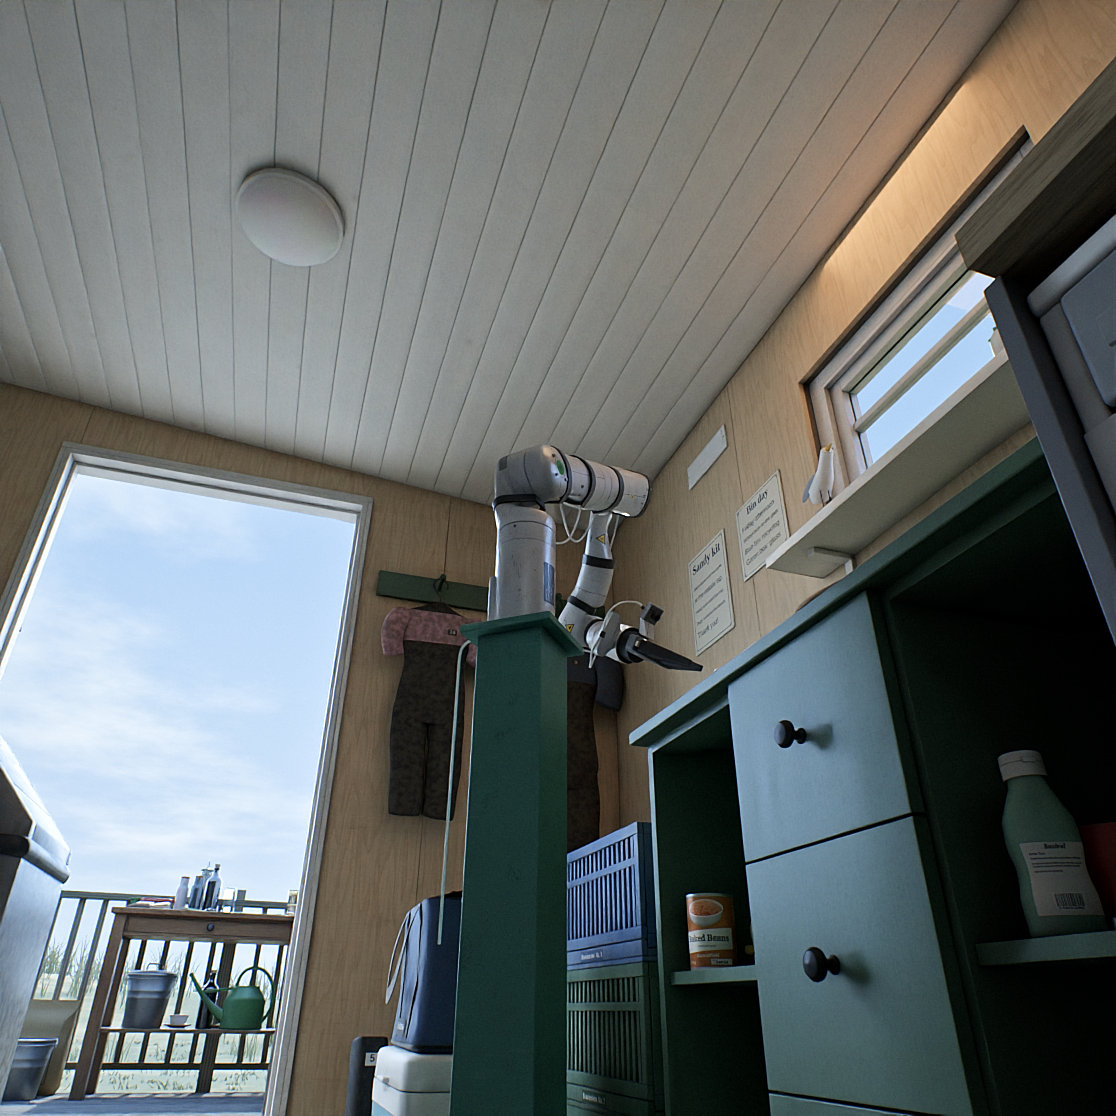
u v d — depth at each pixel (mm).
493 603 1176
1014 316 552
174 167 1848
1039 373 524
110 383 2523
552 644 1129
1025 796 737
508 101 1657
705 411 2419
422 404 2494
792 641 1024
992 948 700
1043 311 547
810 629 991
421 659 2487
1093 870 729
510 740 1038
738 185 1777
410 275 2068
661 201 1828
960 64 1521
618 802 2554
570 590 2880
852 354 1793
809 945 890
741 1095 1191
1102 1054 707
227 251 2045
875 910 802
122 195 1925
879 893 800
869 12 1458
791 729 951
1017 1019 697
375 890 2202
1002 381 1174
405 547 2747
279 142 1775
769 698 1052
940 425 1264
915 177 1629
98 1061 4048
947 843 761
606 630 1556
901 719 829
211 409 2595
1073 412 514
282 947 4660
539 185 1818
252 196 1843
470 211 1890
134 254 2076
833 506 1484
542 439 2594
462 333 2227
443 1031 1295
